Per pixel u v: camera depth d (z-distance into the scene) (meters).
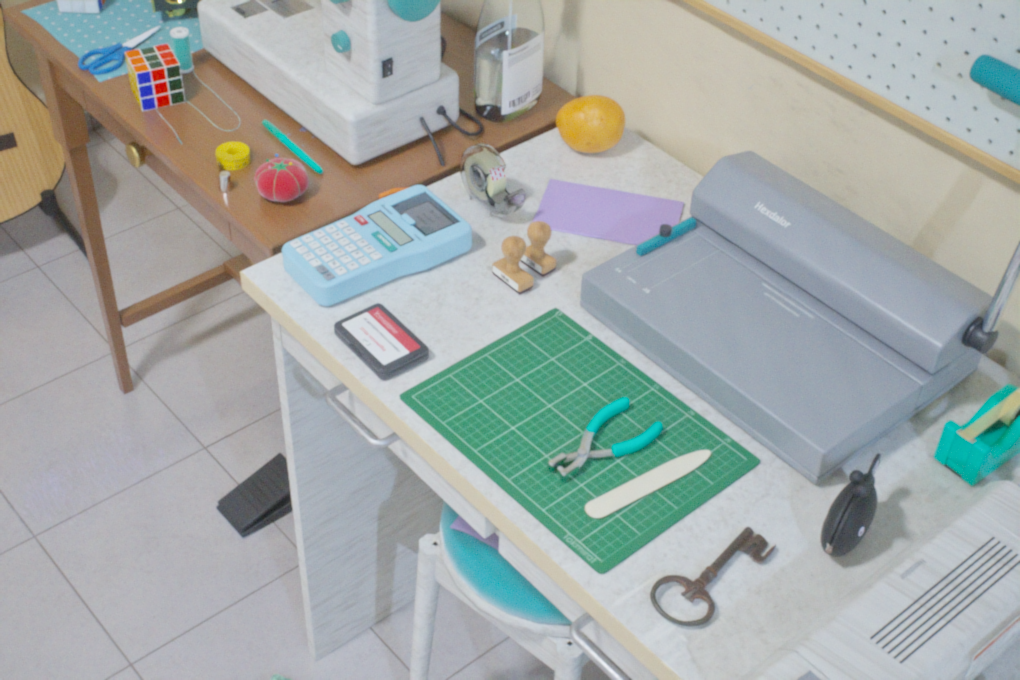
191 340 2.580
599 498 1.313
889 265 1.413
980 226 1.440
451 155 1.738
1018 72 1.272
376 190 1.678
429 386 1.423
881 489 1.340
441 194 1.676
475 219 1.641
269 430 2.414
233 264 2.452
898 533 1.299
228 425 2.420
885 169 1.507
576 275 1.569
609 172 1.720
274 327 1.628
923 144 1.452
